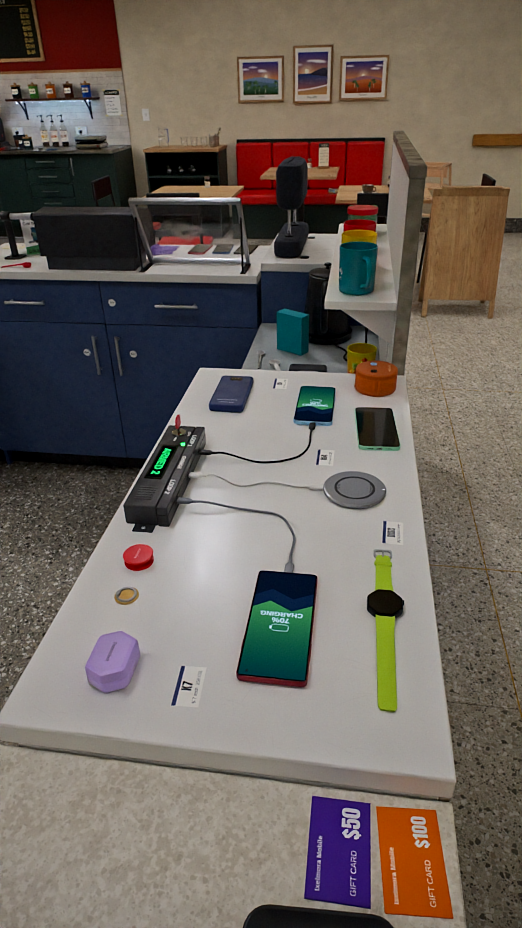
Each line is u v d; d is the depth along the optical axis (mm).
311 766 571
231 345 2348
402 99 6290
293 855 529
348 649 681
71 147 6747
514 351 3872
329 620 718
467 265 4308
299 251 2171
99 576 791
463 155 6474
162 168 6960
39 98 6585
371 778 567
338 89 6326
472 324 4309
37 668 668
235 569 797
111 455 2705
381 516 886
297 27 6100
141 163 6979
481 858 1370
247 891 506
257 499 929
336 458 1024
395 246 1438
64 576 2188
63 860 530
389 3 5895
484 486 2609
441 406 3250
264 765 581
